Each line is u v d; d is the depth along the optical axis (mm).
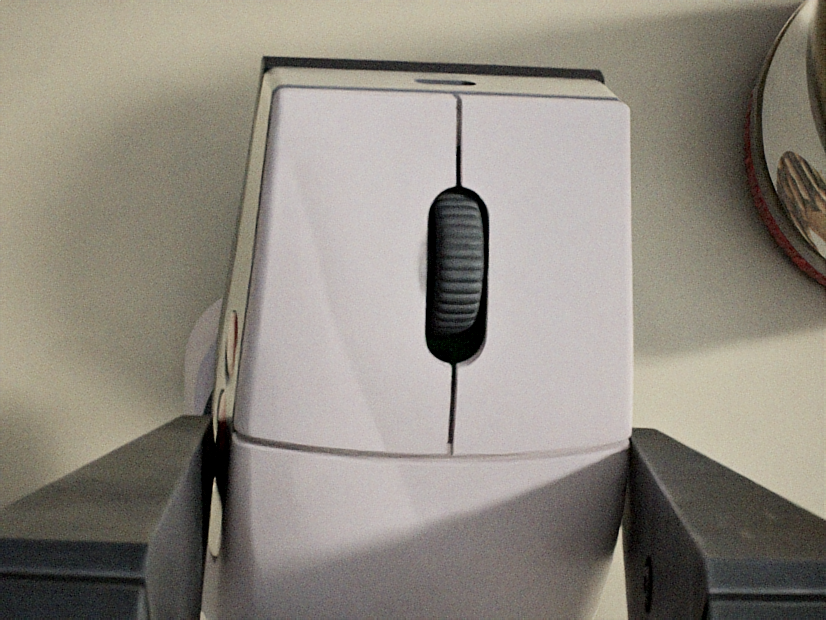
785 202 420
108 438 462
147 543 244
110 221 465
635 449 317
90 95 467
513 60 464
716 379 459
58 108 467
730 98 462
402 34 465
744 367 459
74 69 467
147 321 463
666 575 277
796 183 401
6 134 467
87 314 464
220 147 465
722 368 459
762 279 460
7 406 463
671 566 273
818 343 458
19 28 468
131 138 466
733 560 245
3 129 467
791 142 392
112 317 463
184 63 466
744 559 245
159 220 464
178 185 465
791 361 458
